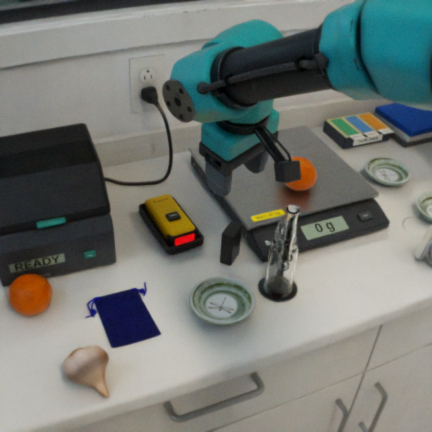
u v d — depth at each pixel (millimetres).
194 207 1065
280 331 839
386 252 990
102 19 997
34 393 728
